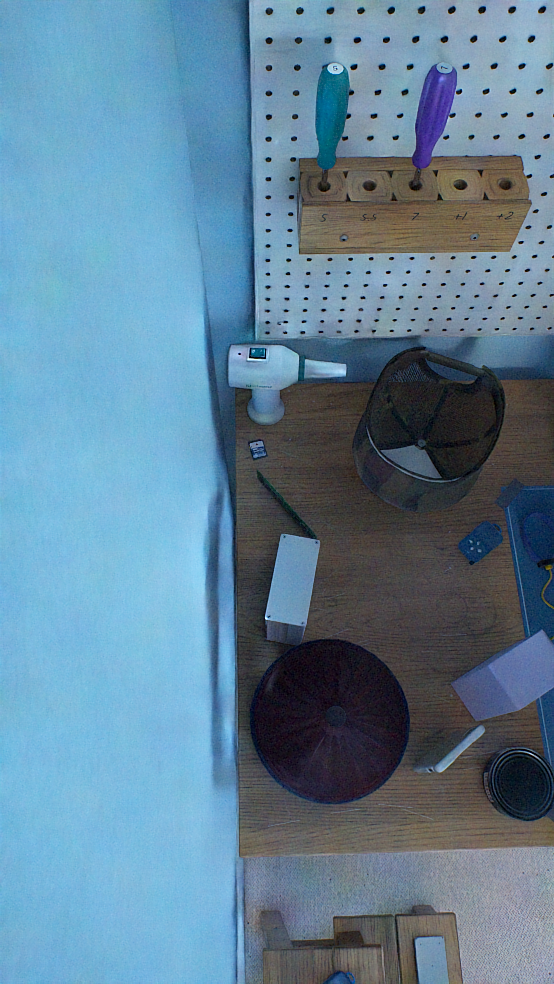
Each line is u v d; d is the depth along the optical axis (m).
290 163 0.723
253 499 1.041
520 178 0.707
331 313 0.960
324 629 0.967
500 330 1.008
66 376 0.244
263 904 1.547
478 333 1.013
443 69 0.584
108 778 0.296
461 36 0.601
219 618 1.102
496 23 0.591
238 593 0.986
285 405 1.104
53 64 0.235
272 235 0.818
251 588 0.989
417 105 0.663
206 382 0.929
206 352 0.941
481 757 0.905
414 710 0.927
